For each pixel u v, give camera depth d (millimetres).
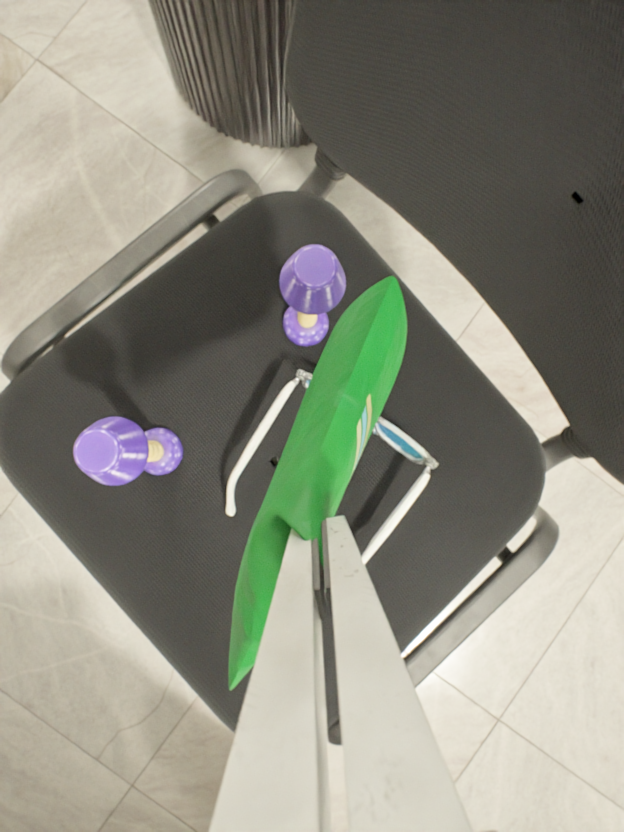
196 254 537
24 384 525
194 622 520
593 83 309
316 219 542
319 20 391
